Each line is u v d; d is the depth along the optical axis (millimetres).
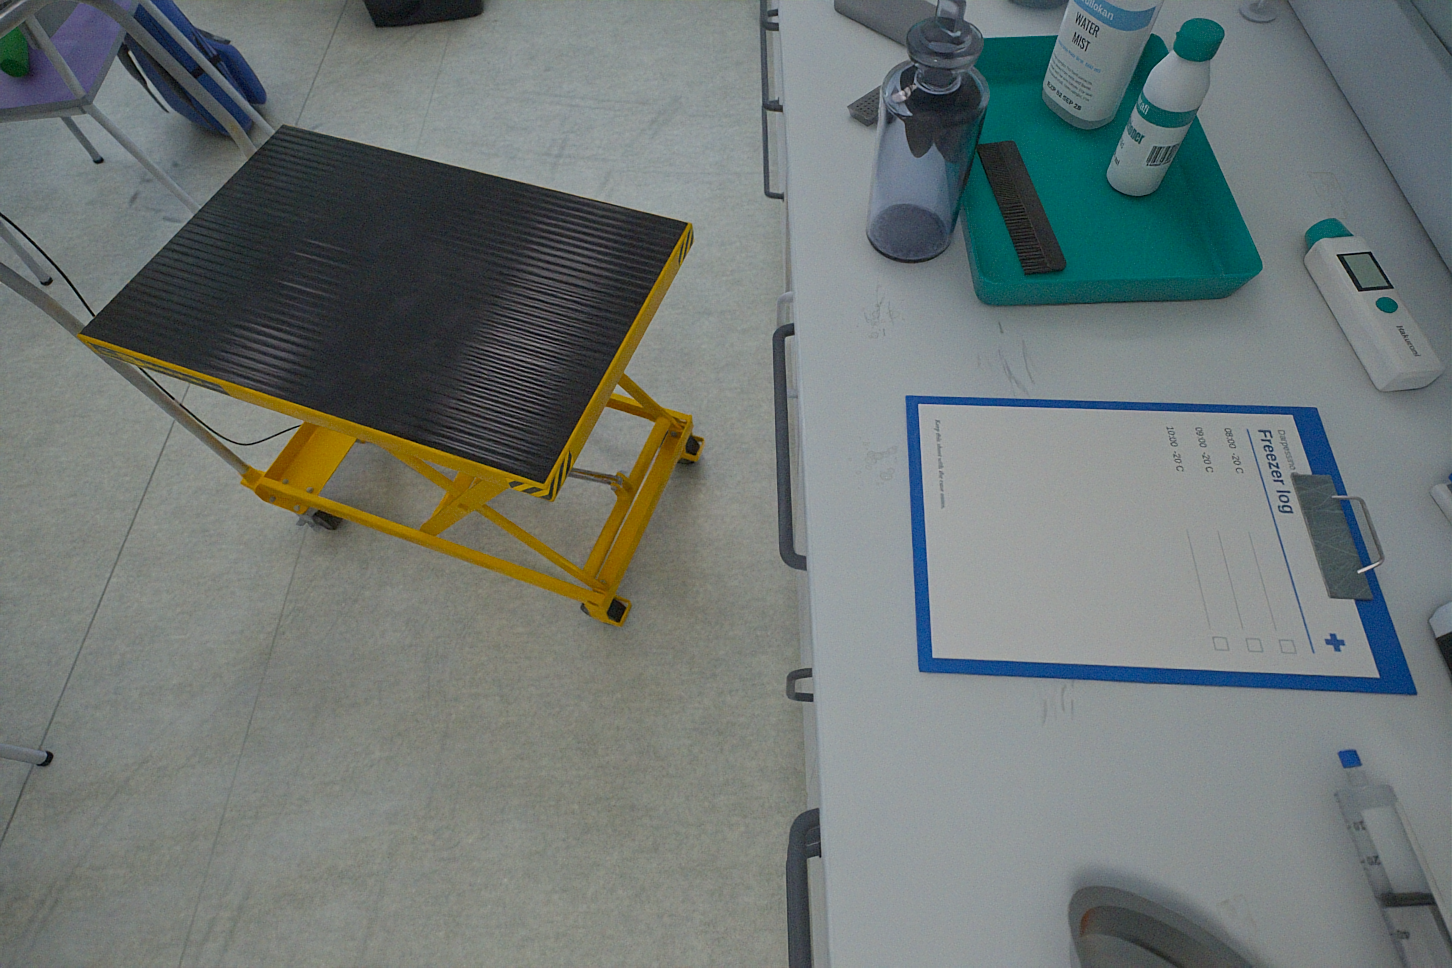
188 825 1351
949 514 600
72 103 1617
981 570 577
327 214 1163
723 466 1669
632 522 1489
